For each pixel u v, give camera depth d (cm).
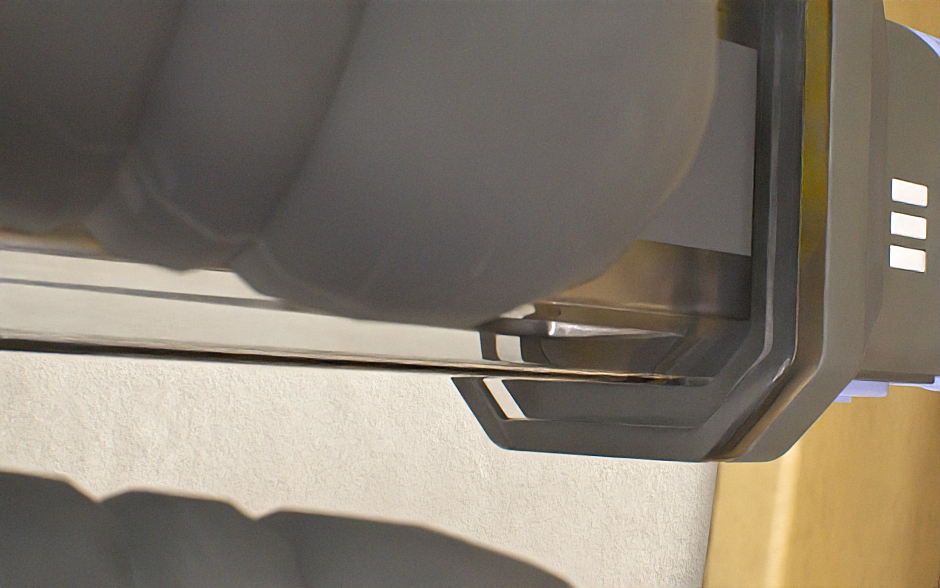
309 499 25.5
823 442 31.7
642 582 31.7
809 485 31.5
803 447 31.2
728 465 31.9
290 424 25.1
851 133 17.1
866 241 17.3
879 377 20.3
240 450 24.5
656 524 31.8
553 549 29.8
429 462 27.3
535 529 29.4
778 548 31.2
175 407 23.6
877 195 18.2
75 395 22.3
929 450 34.7
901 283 19.2
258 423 24.7
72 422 22.3
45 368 21.9
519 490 29.0
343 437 25.9
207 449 24.0
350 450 26.1
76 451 22.4
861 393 20.4
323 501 25.8
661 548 32.0
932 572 35.3
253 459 24.7
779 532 31.2
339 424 25.8
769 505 31.2
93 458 22.6
